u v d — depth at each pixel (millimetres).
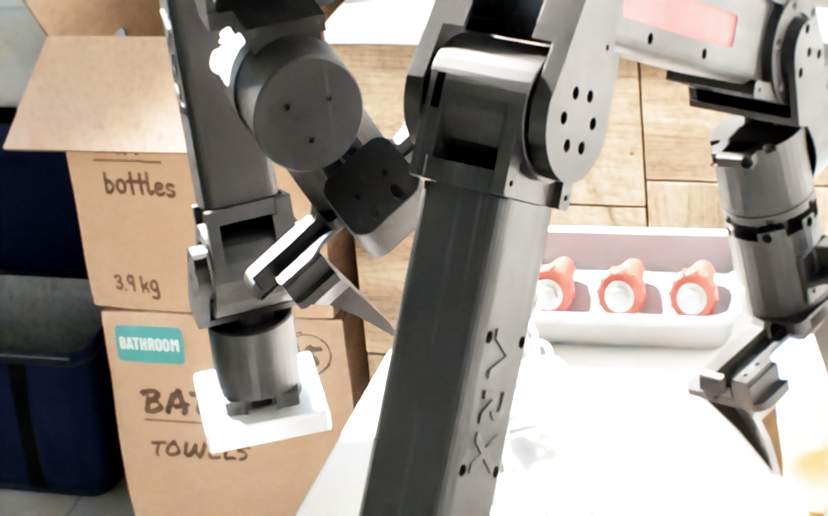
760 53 1211
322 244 1273
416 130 1059
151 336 2845
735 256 1299
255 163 1446
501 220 1024
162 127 2563
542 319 1563
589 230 1676
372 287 2678
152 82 2611
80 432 3096
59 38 2696
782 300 1290
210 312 1488
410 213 1192
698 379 1310
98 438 3109
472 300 1026
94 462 3118
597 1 1025
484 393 1034
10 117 3205
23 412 3106
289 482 2887
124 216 2780
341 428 2827
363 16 2551
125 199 2769
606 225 2547
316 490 1447
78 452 3107
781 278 1284
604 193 2531
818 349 1383
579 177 1039
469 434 1030
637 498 1397
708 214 2502
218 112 1436
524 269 1044
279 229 1449
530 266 1048
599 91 1041
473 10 1088
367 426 1512
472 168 1027
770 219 1269
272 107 1157
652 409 1491
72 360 3046
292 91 1157
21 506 3144
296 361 1520
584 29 1020
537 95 1012
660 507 1385
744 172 1260
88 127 2592
